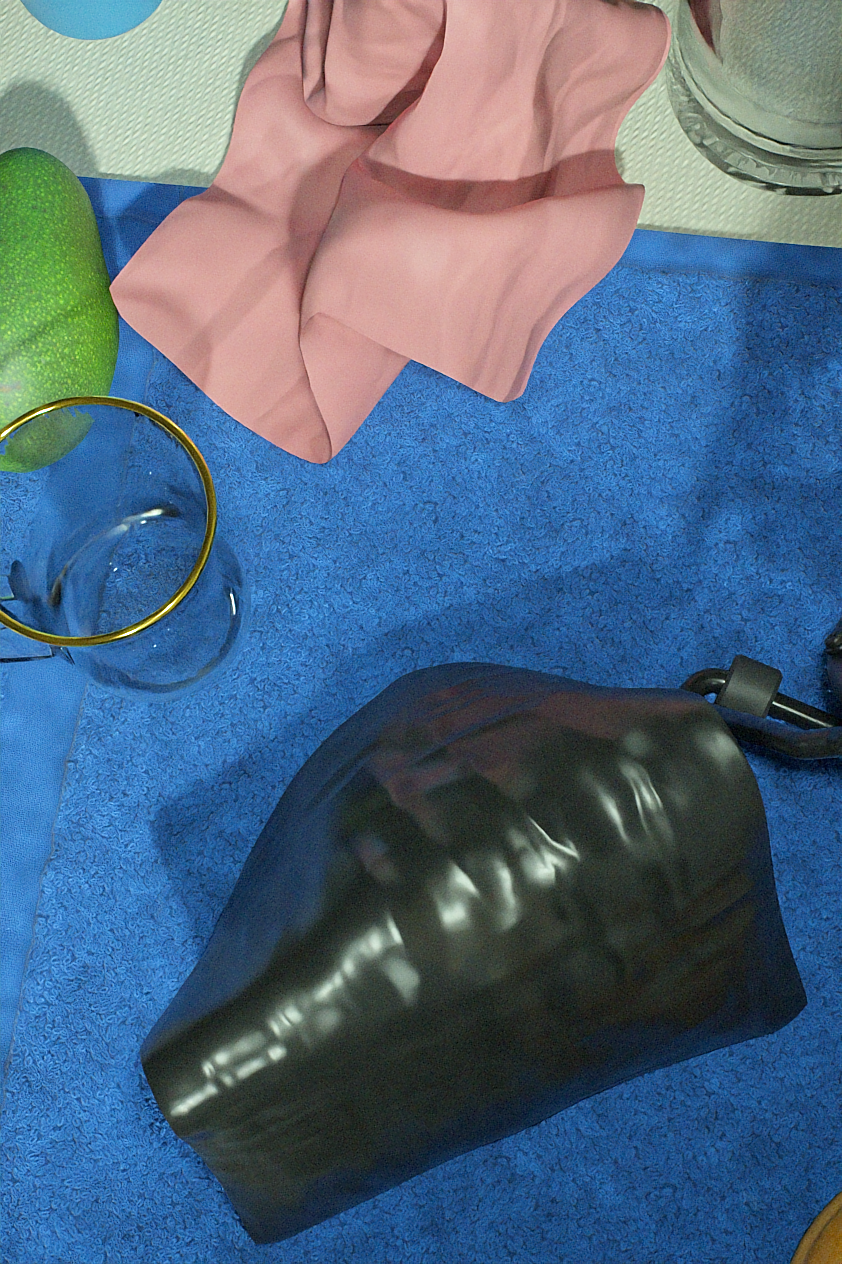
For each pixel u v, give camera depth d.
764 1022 0.384
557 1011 0.353
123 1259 0.394
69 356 0.408
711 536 0.431
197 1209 0.395
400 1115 0.357
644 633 0.425
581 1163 0.392
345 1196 0.376
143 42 0.489
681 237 0.454
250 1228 0.380
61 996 0.411
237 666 0.431
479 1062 0.354
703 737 0.353
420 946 0.342
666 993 0.362
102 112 0.483
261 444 0.448
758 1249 0.384
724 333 0.446
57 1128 0.403
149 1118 0.402
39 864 0.421
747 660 0.406
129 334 0.459
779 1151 0.389
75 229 0.420
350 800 0.373
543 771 0.356
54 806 0.425
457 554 0.435
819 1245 0.355
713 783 0.350
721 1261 0.384
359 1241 0.391
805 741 0.331
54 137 0.482
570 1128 0.394
